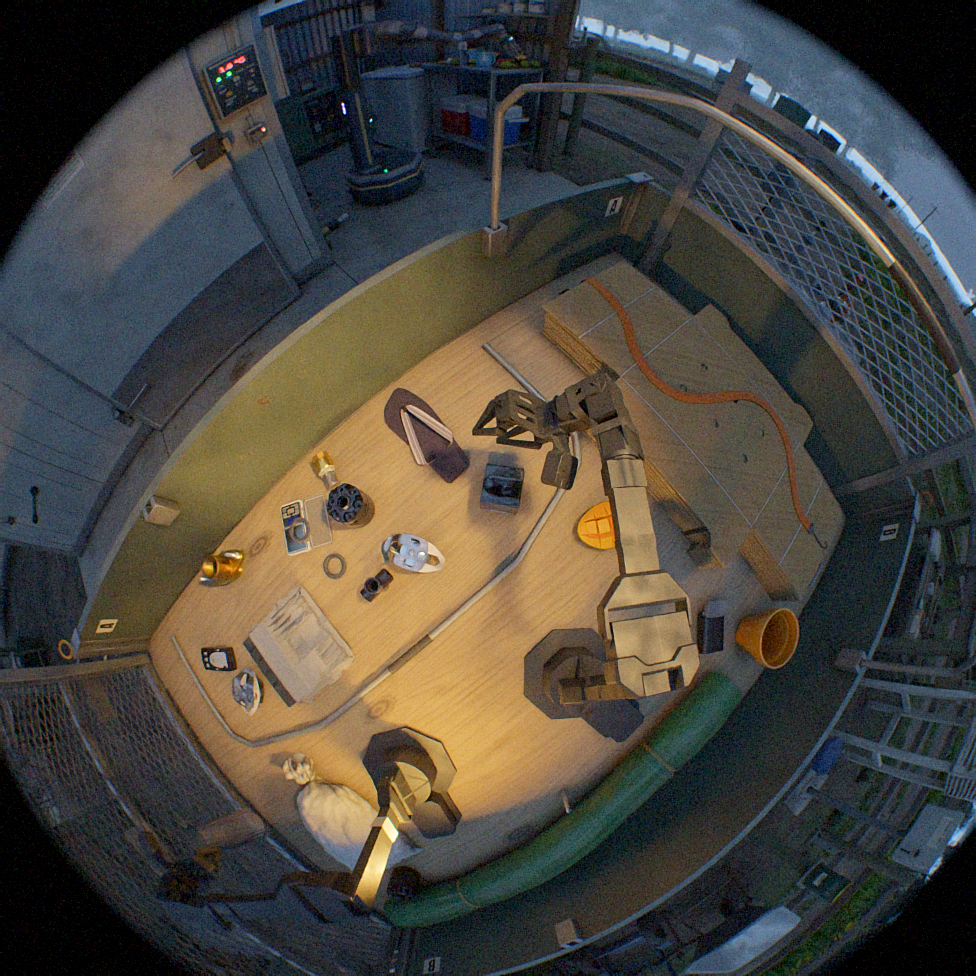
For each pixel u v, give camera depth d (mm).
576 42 604
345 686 667
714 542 659
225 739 602
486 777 647
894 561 511
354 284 1459
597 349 720
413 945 407
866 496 700
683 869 370
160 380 1058
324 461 710
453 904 472
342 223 1559
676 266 806
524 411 472
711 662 719
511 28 609
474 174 1701
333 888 214
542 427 486
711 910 911
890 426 512
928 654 770
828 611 653
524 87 222
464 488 759
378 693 670
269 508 724
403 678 680
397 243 1526
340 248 1511
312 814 507
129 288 590
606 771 661
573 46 638
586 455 789
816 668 558
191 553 616
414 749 636
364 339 601
